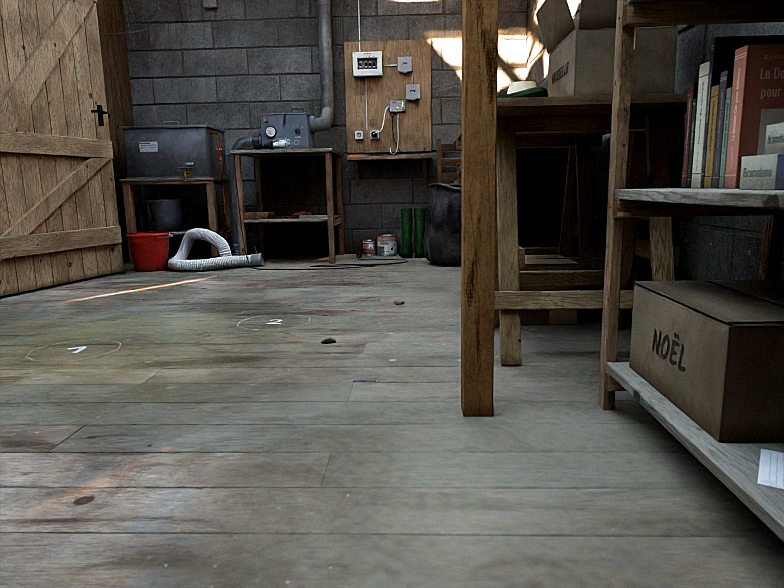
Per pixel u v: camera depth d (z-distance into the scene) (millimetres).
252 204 4698
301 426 1335
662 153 1771
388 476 1097
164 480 1098
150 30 4484
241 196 4101
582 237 2533
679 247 1754
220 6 4433
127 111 4510
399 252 4563
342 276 3567
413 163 4592
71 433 1320
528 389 1543
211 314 2552
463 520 949
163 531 934
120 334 2230
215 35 4473
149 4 4449
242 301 2832
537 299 1734
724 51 1100
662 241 1751
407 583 800
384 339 2078
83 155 3500
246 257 4050
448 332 2159
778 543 872
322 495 1034
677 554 851
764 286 1195
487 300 1318
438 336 2105
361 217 4685
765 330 900
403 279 3405
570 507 981
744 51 998
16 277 3109
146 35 4491
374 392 1546
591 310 2487
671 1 1199
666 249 1748
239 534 921
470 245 1297
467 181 1272
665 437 1241
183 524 953
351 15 4410
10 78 3039
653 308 1188
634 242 2049
